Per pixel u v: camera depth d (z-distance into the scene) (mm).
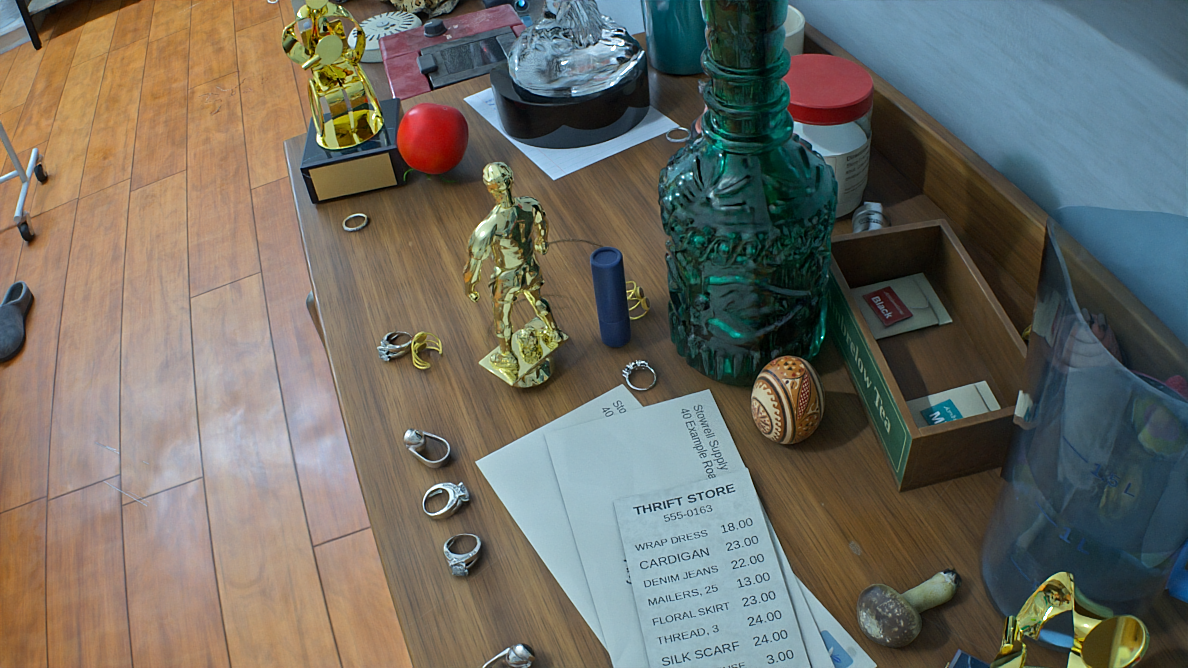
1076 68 516
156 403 1843
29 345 2042
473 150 797
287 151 840
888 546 479
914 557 472
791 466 526
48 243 2364
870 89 612
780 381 500
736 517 499
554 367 598
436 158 727
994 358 538
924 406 528
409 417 585
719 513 503
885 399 502
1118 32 466
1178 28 418
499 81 789
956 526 481
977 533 476
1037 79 557
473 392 594
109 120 2867
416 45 1266
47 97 3147
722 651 445
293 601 1471
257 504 1626
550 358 600
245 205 2335
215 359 1920
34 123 2992
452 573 495
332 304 672
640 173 744
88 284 2187
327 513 1598
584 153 773
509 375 575
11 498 1685
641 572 483
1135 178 499
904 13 676
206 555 1551
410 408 590
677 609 465
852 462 522
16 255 2349
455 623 476
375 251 711
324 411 1776
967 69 628
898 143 697
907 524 487
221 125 2683
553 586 487
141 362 1942
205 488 1664
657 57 847
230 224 2281
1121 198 518
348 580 1494
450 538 510
